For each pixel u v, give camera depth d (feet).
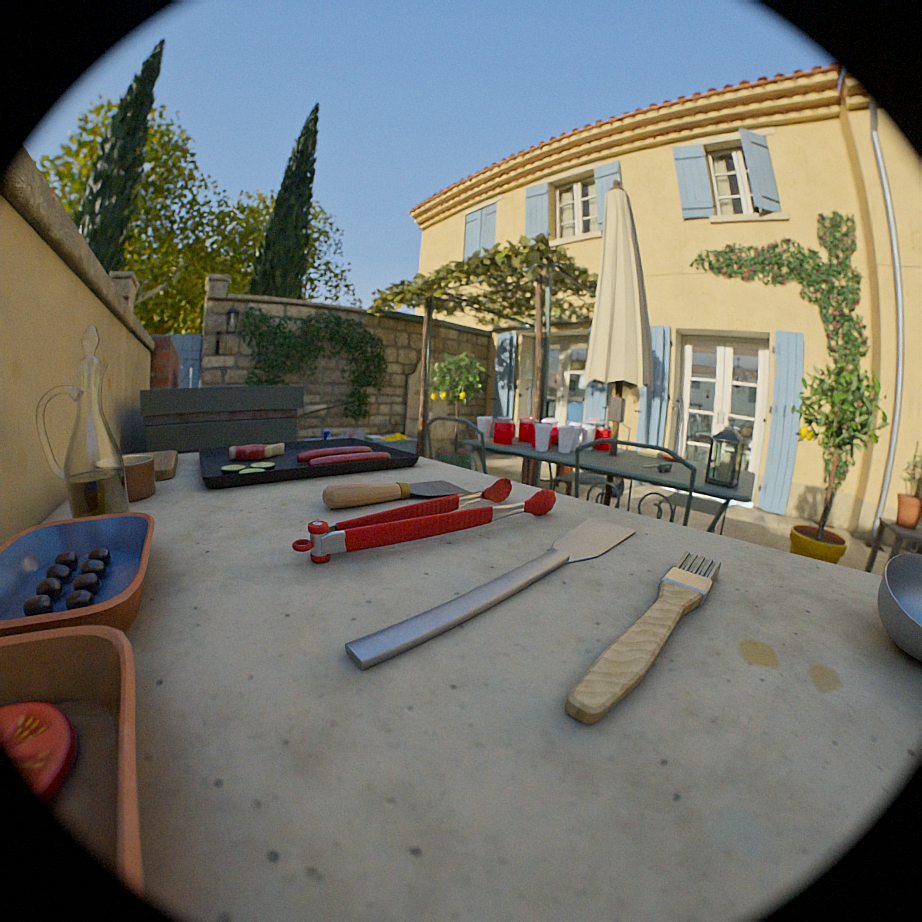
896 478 6.223
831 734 0.237
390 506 1.287
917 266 4.598
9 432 0.509
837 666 0.353
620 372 5.500
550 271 9.555
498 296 15.505
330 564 0.804
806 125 6.266
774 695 0.346
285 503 1.216
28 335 0.573
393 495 1.331
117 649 0.266
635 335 5.394
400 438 12.339
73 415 1.031
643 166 12.415
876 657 0.331
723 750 0.283
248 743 0.290
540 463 10.627
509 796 0.273
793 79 5.253
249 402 2.586
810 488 9.571
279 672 0.430
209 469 1.596
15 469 0.537
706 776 0.253
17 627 0.212
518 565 0.872
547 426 6.049
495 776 0.301
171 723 0.273
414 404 18.305
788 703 0.321
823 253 7.701
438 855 0.199
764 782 0.216
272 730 0.322
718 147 9.698
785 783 0.203
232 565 0.720
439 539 1.016
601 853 0.191
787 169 7.625
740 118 7.962
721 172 10.450
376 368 16.643
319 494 1.366
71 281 0.828
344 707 0.390
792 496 10.168
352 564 0.818
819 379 4.277
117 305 1.517
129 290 8.197
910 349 5.408
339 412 15.740
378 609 0.643
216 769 0.239
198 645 0.434
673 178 11.542
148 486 1.067
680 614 0.578
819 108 5.441
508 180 18.034
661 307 13.593
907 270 4.900
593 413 16.379
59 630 0.241
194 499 1.134
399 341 17.220
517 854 0.201
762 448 11.852
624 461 5.630
